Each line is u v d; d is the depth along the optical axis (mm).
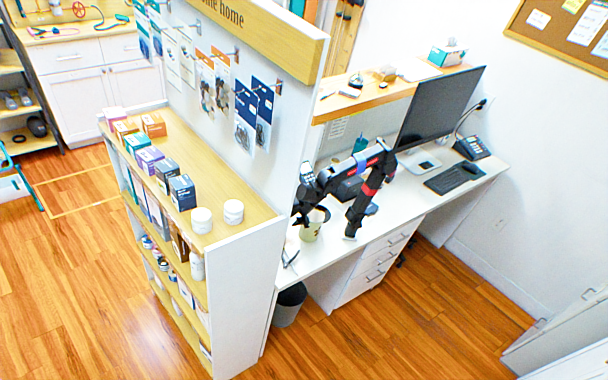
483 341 2215
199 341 1718
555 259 2105
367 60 2505
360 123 1850
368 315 2244
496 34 1843
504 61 1867
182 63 991
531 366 1981
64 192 2617
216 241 947
